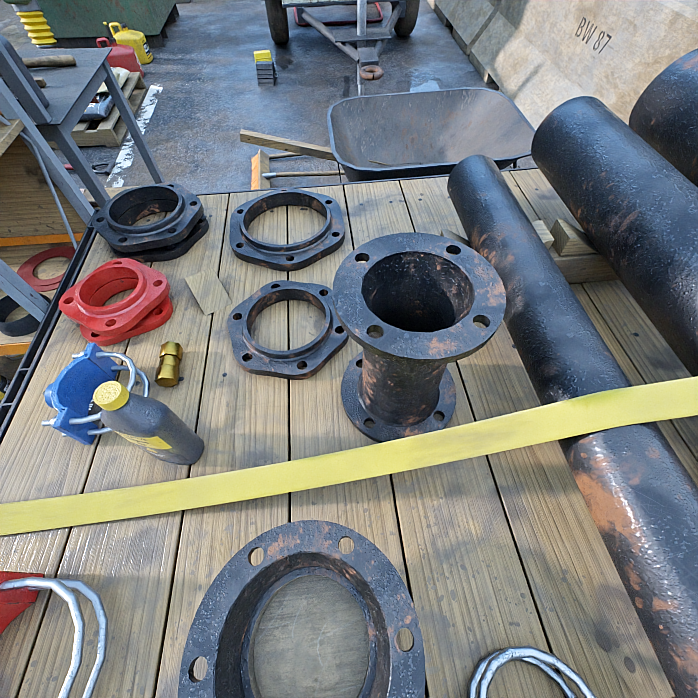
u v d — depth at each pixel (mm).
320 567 530
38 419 726
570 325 571
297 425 706
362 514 614
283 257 940
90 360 703
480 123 1806
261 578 486
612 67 2174
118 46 3310
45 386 768
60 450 689
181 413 726
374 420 692
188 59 3738
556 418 511
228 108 3122
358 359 770
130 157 2697
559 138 876
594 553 578
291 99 3200
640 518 431
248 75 3500
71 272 1010
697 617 379
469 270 506
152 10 3722
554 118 902
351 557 483
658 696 489
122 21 3709
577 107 873
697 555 397
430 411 692
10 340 1062
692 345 593
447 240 543
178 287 922
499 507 617
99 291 872
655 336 809
